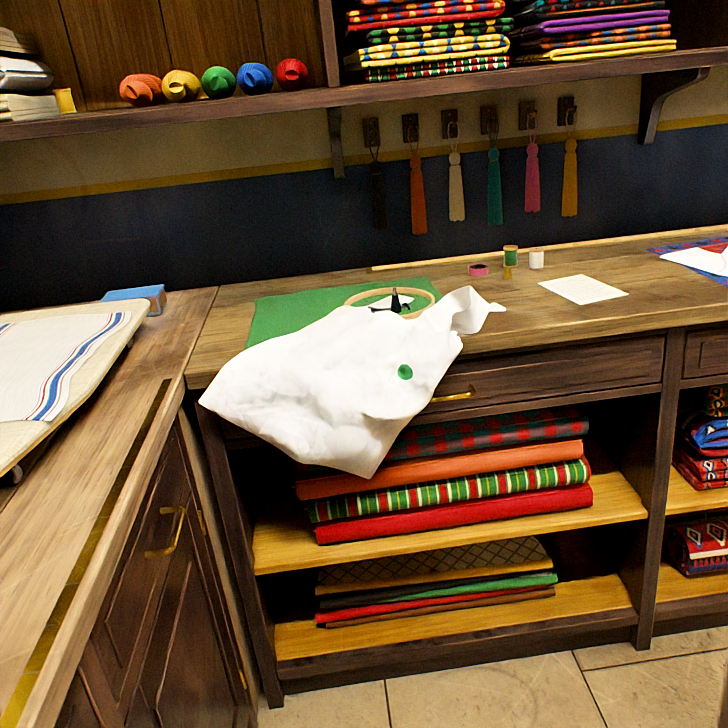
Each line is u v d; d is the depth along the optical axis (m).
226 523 1.189
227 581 1.267
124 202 1.393
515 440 1.220
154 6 1.239
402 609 1.439
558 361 1.118
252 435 1.120
